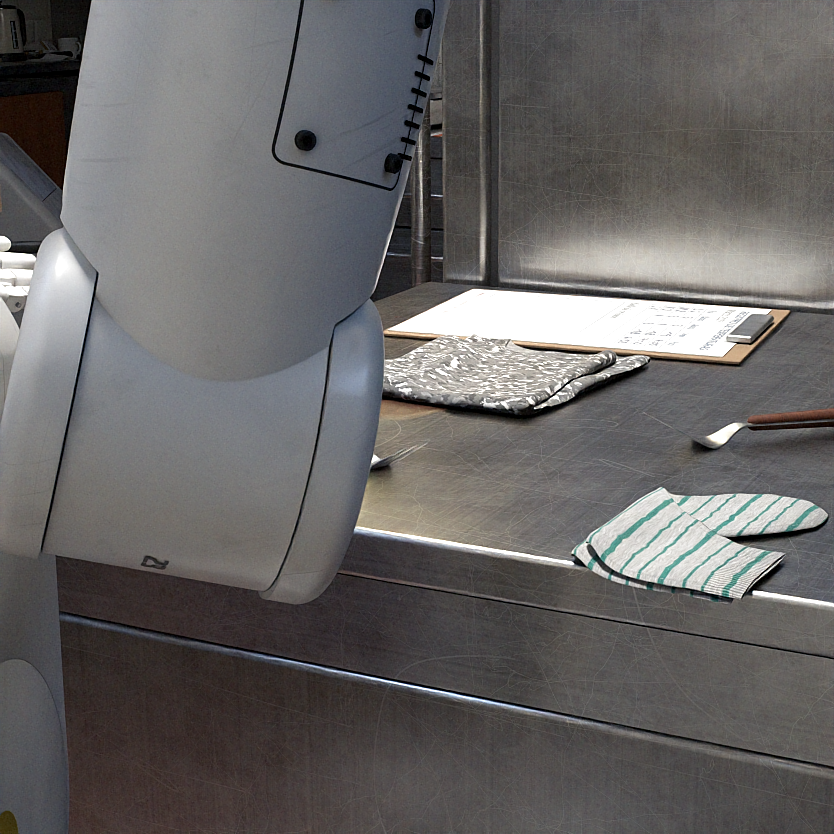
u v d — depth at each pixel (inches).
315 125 15.44
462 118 65.47
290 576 16.62
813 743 33.09
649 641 34.23
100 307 15.85
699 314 58.98
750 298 61.87
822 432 44.29
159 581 39.84
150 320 15.70
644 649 34.32
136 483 15.84
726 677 33.62
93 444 15.64
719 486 39.66
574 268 64.82
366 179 15.97
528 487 39.71
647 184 62.65
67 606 41.41
